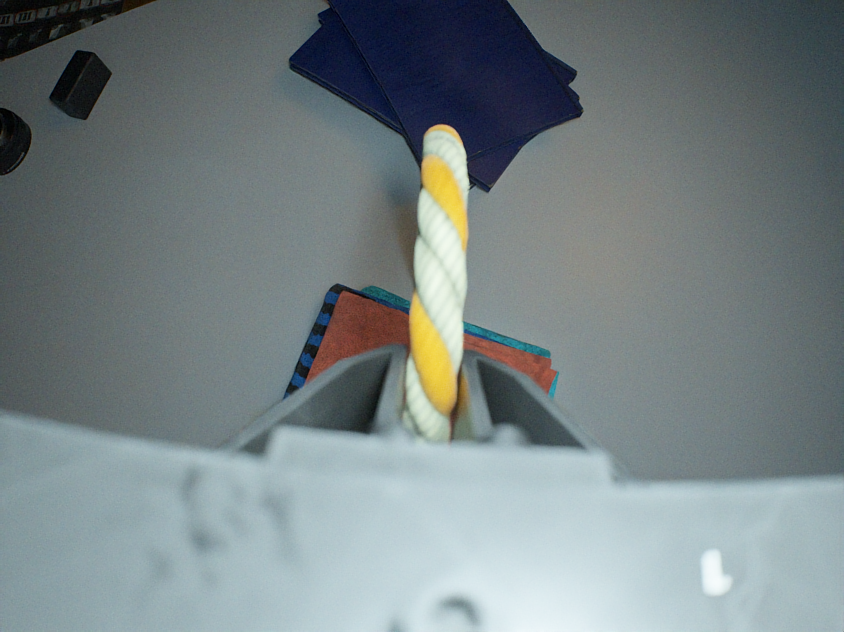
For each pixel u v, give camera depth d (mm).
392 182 387
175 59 399
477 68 357
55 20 568
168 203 379
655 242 388
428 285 86
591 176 394
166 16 406
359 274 376
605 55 412
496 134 350
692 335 379
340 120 393
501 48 361
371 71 363
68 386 356
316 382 79
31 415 351
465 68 357
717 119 408
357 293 340
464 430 73
